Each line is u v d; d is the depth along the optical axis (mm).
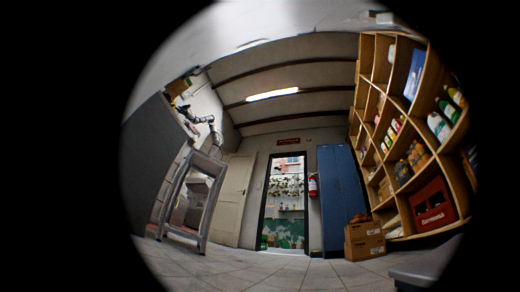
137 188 320
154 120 439
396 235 808
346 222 1373
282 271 656
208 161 969
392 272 225
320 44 1529
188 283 184
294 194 4127
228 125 2791
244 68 1884
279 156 2883
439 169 545
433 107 509
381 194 1221
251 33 345
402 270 198
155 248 276
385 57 764
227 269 492
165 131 547
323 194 1627
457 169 333
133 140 295
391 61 666
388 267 446
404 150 933
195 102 1679
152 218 811
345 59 1641
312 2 117
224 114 2608
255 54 1672
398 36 386
